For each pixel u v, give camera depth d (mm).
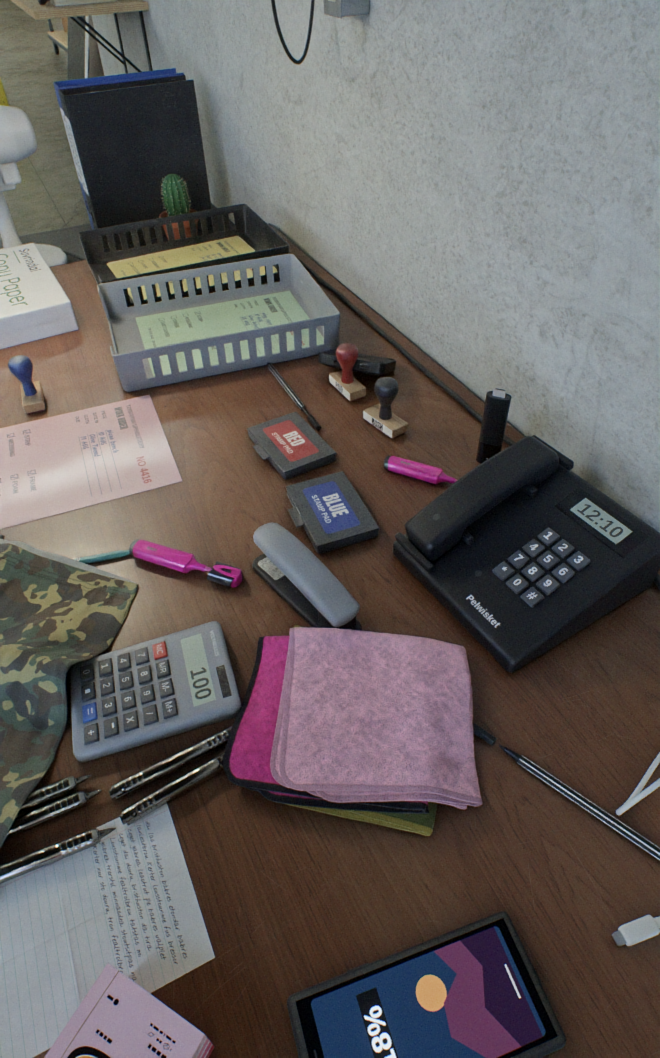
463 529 681
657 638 644
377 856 505
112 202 1548
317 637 615
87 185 1502
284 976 450
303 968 454
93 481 837
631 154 621
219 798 540
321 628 621
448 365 1023
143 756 568
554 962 453
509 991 430
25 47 8020
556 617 620
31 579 711
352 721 562
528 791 538
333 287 1233
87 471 852
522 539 681
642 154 611
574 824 519
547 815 524
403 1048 410
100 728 574
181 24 1615
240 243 1384
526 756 560
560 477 714
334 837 516
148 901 486
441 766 533
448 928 469
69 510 798
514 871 495
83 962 459
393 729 555
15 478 845
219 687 594
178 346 961
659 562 656
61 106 1490
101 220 1560
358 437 893
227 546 749
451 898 483
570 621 619
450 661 606
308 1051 410
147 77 1508
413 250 1009
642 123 601
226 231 1404
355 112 1032
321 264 1327
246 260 1171
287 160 1315
